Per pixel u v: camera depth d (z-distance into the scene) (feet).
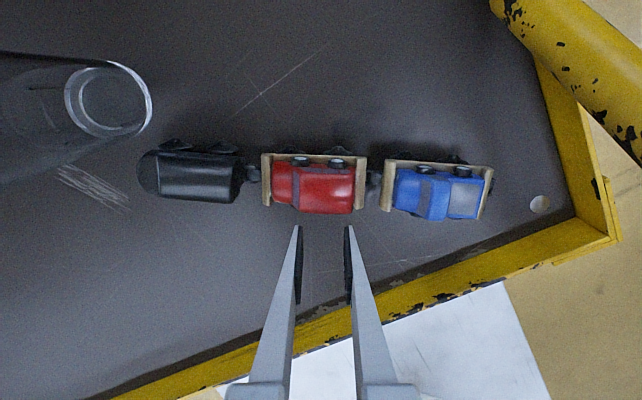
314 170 0.660
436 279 0.868
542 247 0.802
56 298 0.924
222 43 0.716
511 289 3.762
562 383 4.187
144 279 0.902
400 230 0.851
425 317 1.406
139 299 0.923
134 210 0.839
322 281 0.900
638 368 4.102
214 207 0.835
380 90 0.744
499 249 0.862
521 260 0.795
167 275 0.898
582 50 0.477
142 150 0.791
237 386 0.336
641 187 3.374
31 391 1.032
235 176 0.685
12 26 0.709
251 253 0.875
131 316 0.941
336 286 0.904
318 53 0.721
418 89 0.743
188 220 0.847
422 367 1.491
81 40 0.717
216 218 0.844
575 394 4.242
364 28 0.705
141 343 0.970
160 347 0.974
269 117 0.764
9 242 0.870
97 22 0.705
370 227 0.849
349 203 0.664
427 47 0.715
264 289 0.909
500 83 0.737
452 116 0.760
